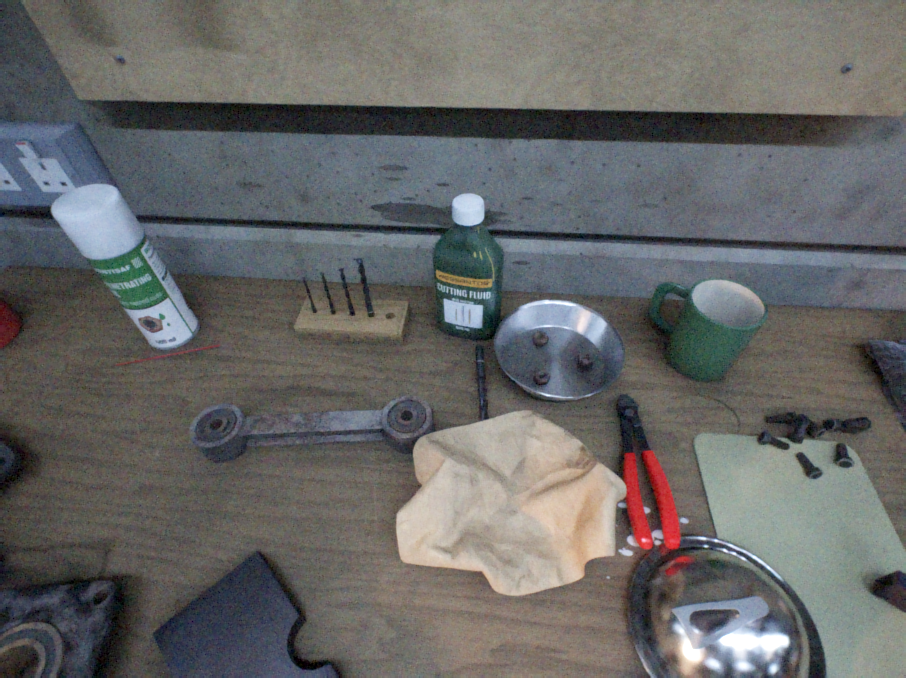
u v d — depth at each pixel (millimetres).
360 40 430
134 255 524
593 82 437
